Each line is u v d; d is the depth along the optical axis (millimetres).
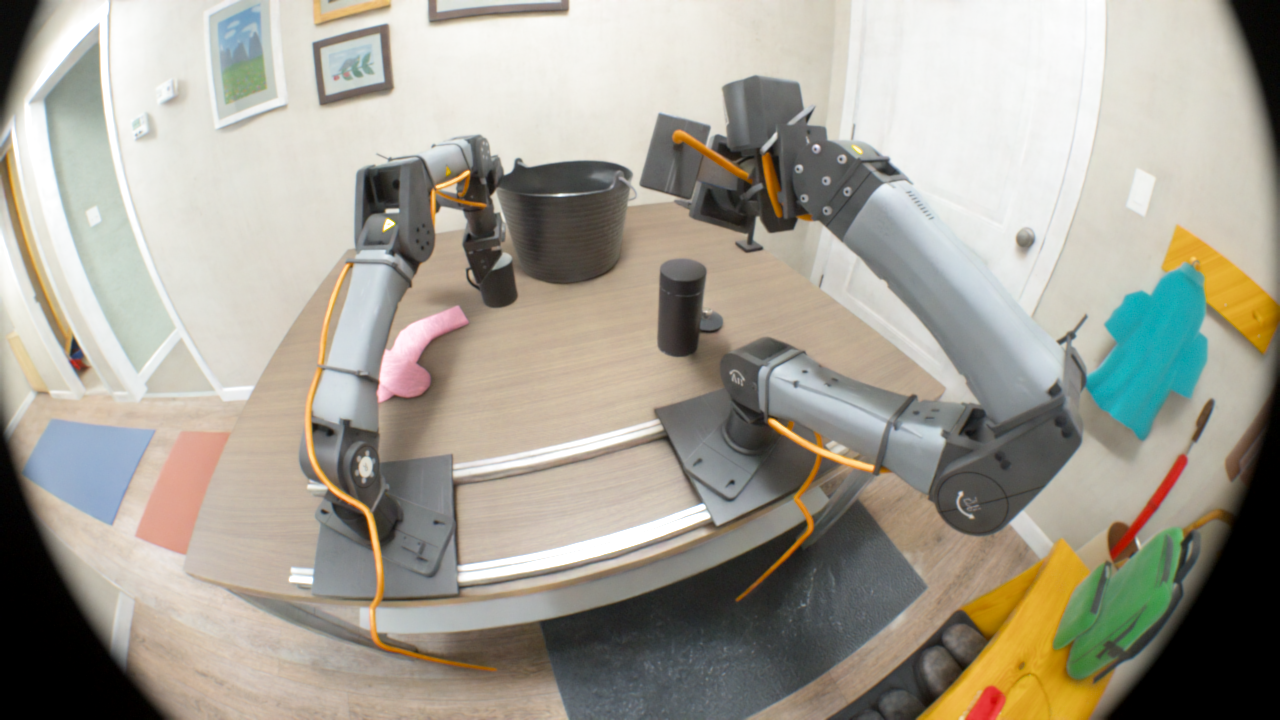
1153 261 311
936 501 164
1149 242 321
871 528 856
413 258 373
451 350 615
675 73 1229
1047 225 658
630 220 1183
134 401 785
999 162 790
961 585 578
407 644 505
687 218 1202
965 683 176
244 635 304
